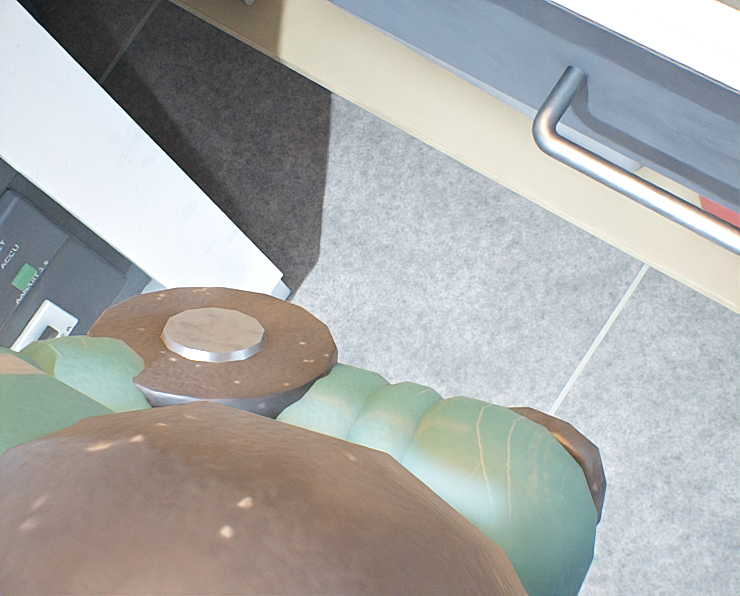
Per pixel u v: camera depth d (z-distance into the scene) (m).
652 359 1.373
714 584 1.303
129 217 1.110
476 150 1.291
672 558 1.317
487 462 0.080
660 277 1.394
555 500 0.080
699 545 1.315
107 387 0.081
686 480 1.334
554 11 0.562
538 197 1.264
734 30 0.535
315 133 1.526
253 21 1.384
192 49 1.591
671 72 0.547
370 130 1.512
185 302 0.091
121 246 1.120
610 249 1.413
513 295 1.423
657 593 1.312
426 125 1.310
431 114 1.311
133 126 1.055
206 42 1.590
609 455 1.357
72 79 0.972
